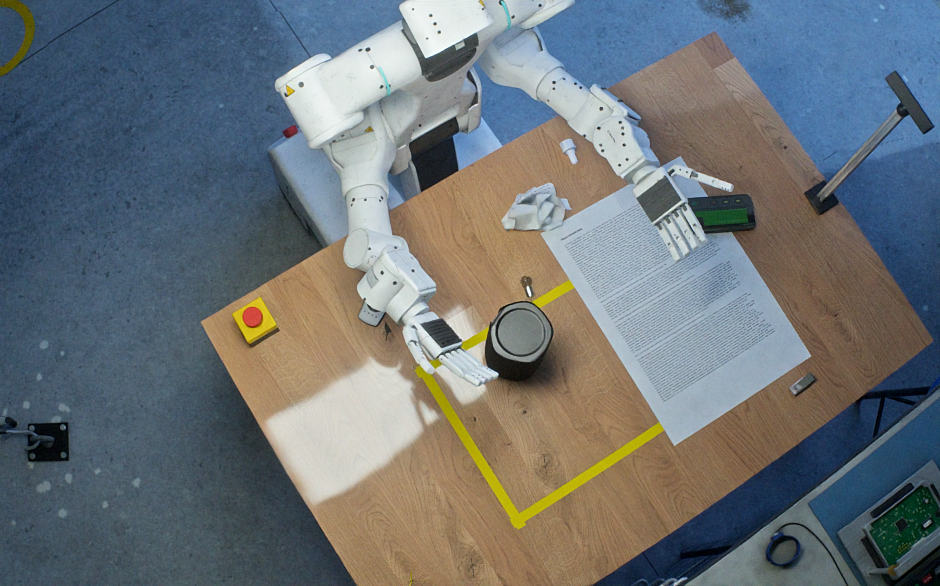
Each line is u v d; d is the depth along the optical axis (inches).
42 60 124.67
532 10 71.91
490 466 83.79
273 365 84.90
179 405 114.89
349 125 69.74
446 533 82.29
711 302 88.06
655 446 84.83
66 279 117.75
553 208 87.93
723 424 85.54
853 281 89.25
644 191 78.86
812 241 89.96
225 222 120.43
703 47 94.16
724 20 130.52
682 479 84.25
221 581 110.31
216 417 114.79
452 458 83.80
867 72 129.97
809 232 90.16
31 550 109.67
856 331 88.13
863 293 89.03
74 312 116.83
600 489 83.75
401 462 83.51
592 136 80.78
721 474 84.50
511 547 82.26
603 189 90.09
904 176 126.51
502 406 85.04
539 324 79.67
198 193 121.15
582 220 89.26
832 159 126.44
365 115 79.57
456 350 75.10
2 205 119.60
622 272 88.30
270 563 111.14
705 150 91.53
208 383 115.69
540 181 89.97
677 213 77.79
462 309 86.85
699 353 86.91
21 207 119.66
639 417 85.36
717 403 85.93
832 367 87.21
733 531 114.49
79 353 115.67
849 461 82.81
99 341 116.16
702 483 84.25
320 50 126.49
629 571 112.89
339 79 68.75
